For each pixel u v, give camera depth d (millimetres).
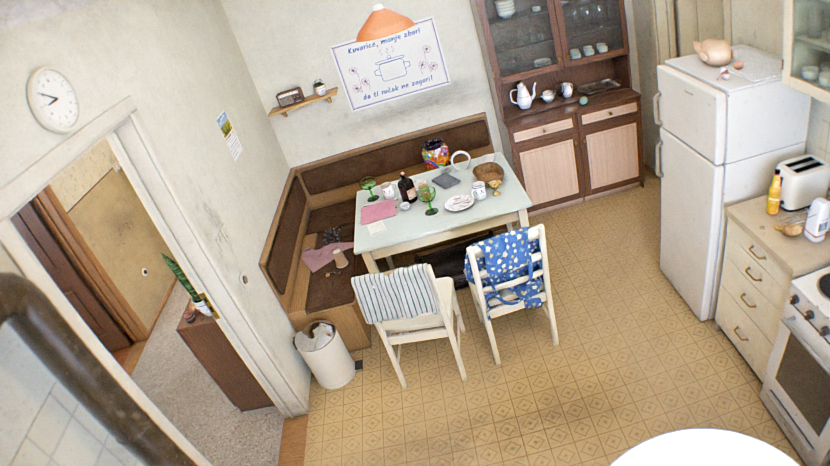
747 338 2144
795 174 1820
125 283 3962
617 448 2162
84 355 1061
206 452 2811
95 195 3827
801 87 1636
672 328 2654
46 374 1120
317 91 3546
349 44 3531
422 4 3416
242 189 2918
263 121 3645
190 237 2174
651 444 1265
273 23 3397
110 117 1698
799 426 1710
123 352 3976
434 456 2432
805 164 1852
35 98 1260
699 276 2462
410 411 2728
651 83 3622
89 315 3793
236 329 2491
